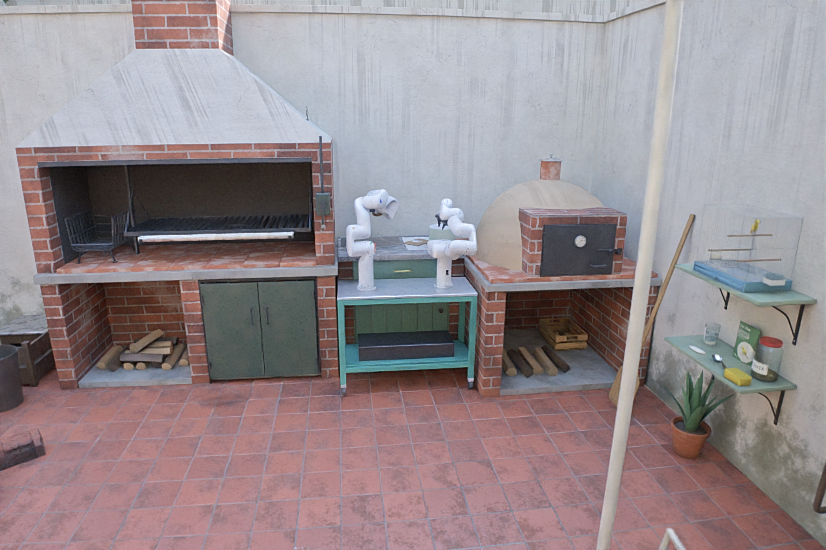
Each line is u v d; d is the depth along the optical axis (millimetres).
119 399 3435
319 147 3286
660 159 1603
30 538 2252
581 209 3425
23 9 3498
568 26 4019
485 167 4244
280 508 2492
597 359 3964
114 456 2848
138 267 3384
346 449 2953
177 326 4164
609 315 3863
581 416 3286
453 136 4145
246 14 3722
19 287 4042
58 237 3363
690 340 2872
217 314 3509
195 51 3309
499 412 3335
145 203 3871
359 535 2334
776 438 2498
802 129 2300
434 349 3567
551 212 3306
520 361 3783
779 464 2478
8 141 3745
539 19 3956
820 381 2245
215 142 3234
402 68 3958
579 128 4250
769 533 2308
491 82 4066
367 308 3832
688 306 3171
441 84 4025
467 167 4226
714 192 2907
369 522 2412
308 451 2931
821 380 2240
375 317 3859
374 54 3906
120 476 2687
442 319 3929
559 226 3240
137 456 2854
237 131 3260
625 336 3643
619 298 3712
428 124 4096
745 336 2585
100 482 2636
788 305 2417
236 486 2638
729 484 2643
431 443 3014
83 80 3702
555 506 2515
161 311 4115
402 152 4131
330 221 3455
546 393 3565
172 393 3526
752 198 2624
